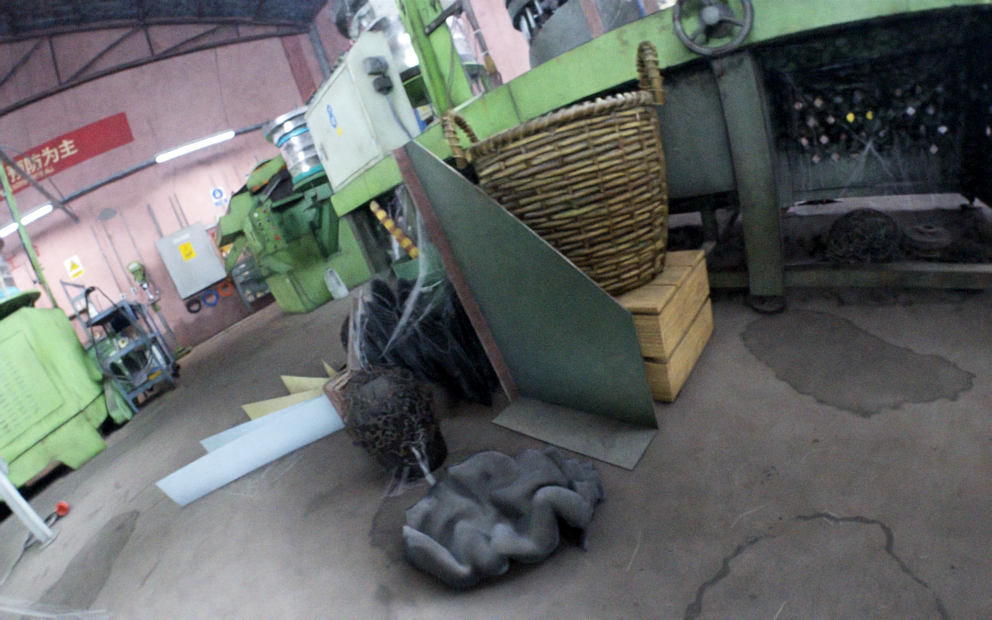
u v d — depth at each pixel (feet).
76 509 3.288
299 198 9.526
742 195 2.262
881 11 1.087
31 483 5.481
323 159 5.689
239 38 15.271
